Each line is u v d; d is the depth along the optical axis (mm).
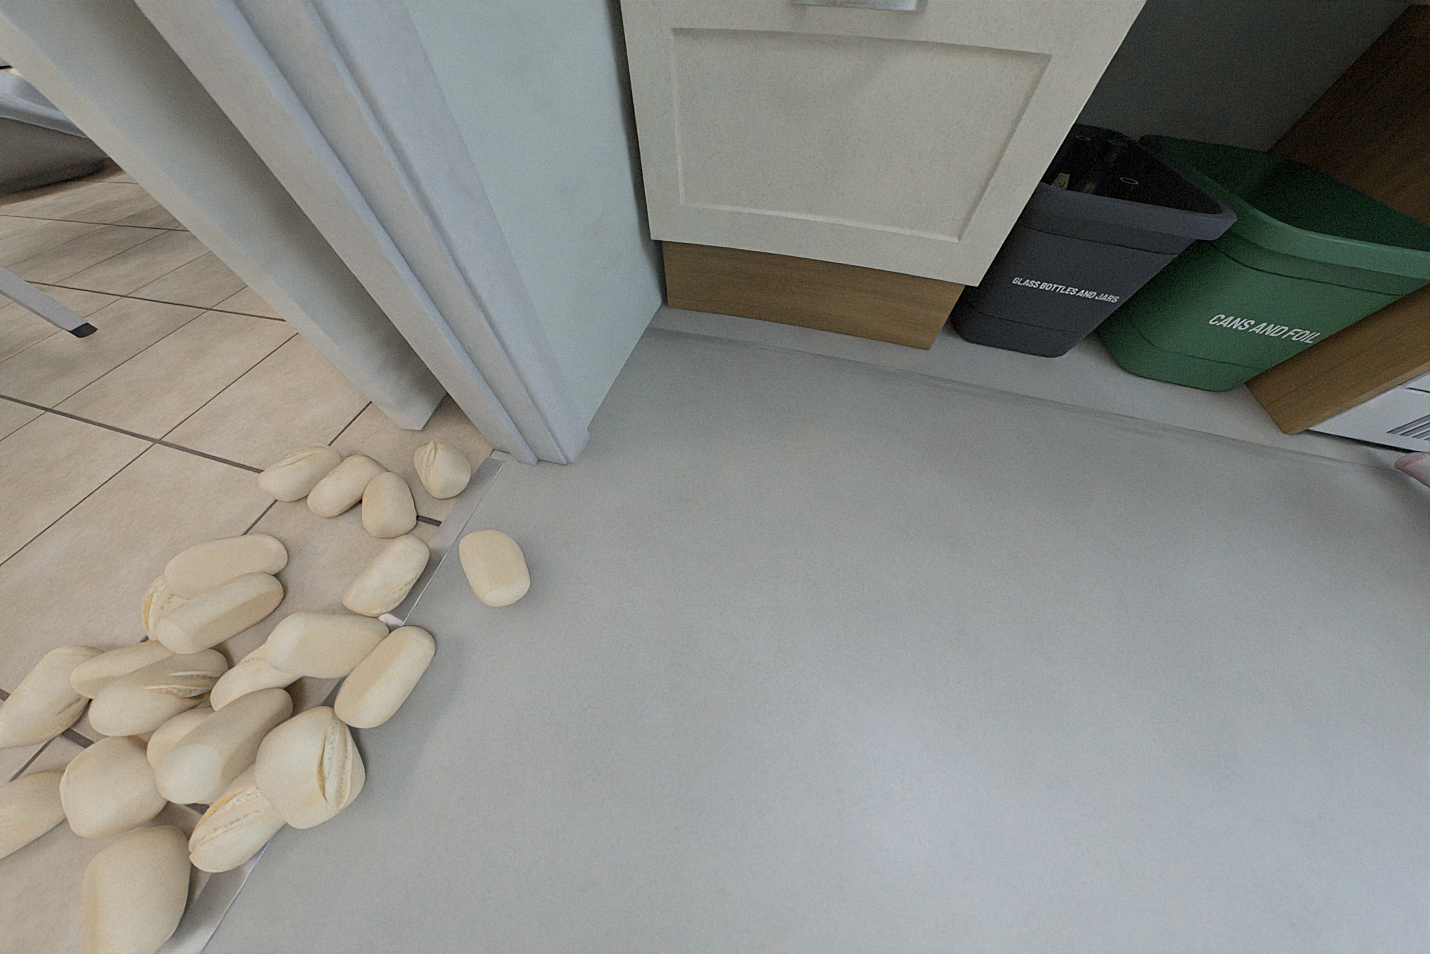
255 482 493
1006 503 480
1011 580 423
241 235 303
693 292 671
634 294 596
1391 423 494
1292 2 503
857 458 518
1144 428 556
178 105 254
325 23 164
